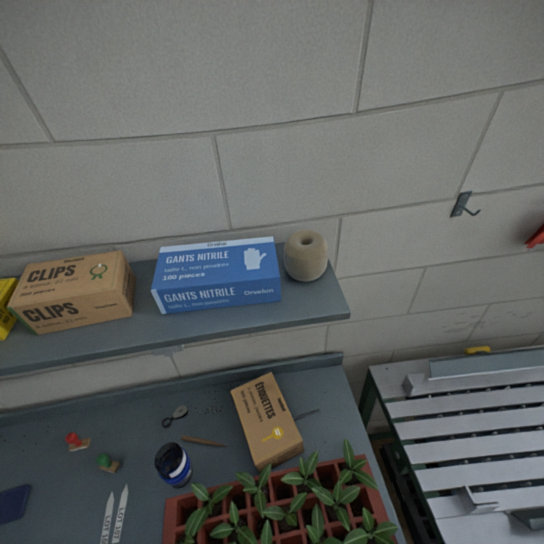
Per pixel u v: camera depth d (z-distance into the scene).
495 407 1.063
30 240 0.696
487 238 0.878
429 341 1.206
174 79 0.533
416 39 0.547
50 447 1.058
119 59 0.510
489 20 0.549
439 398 1.075
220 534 0.801
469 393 1.084
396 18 0.525
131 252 0.747
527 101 0.646
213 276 0.612
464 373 1.120
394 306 1.032
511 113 0.656
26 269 0.638
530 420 1.026
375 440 1.580
